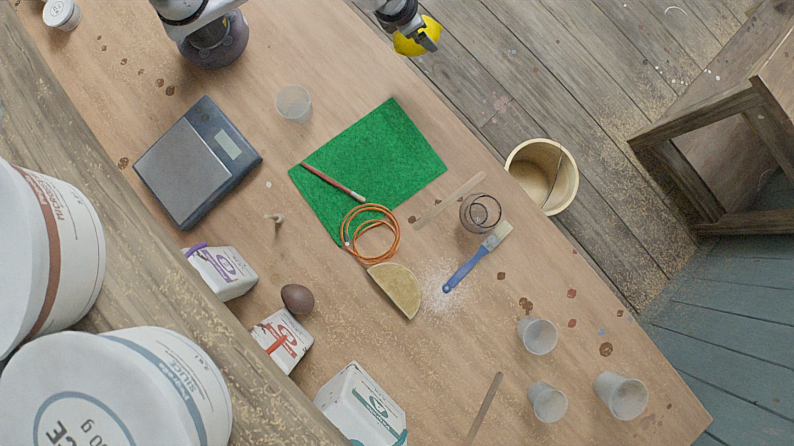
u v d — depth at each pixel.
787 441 0.783
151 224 0.420
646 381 0.934
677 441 0.926
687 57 1.885
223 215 0.951
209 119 0.917
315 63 0.971
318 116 0.965
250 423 0.401
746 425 0.924
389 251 0.944
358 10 1.885
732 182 1.669
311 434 0.400
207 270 0.723
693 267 1.740
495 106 1.863
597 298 0.945
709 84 1.693
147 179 0.902
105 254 0.407
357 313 0.941
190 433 0.286
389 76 0.970
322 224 0.951
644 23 1.893
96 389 0.282
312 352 0.936
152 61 0.971
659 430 0.927
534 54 1.879
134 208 0.413
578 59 1.878
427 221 0.950
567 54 1.879
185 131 0.908
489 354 0.937
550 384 0.934
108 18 0.978
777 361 0.994
